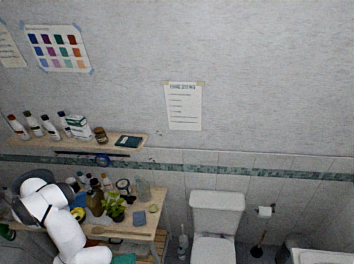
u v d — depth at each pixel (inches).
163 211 76.08
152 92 47.43
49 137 55.45
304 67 40.64
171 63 42.63
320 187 62.59
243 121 50.21
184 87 45.75
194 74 43.69
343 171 57.36
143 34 39.49
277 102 46.08
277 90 44.25
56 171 70.20
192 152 58.18
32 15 39.16
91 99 50.26
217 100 47.17
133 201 65.74
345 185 60.97
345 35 36.46
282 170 59.41
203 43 39.53
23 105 53.47
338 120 47.56
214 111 49.15
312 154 54.91
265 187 65.07
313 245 74.01
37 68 46.24
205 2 35.23
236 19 36.43
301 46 38.26
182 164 61.85
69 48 42.56
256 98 45.93
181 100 47.96
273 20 36.01
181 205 76.45
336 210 66.55
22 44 43.00
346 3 33.53
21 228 59.92
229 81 43.96
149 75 44.80
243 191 67.47
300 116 47.82
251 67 41.62
